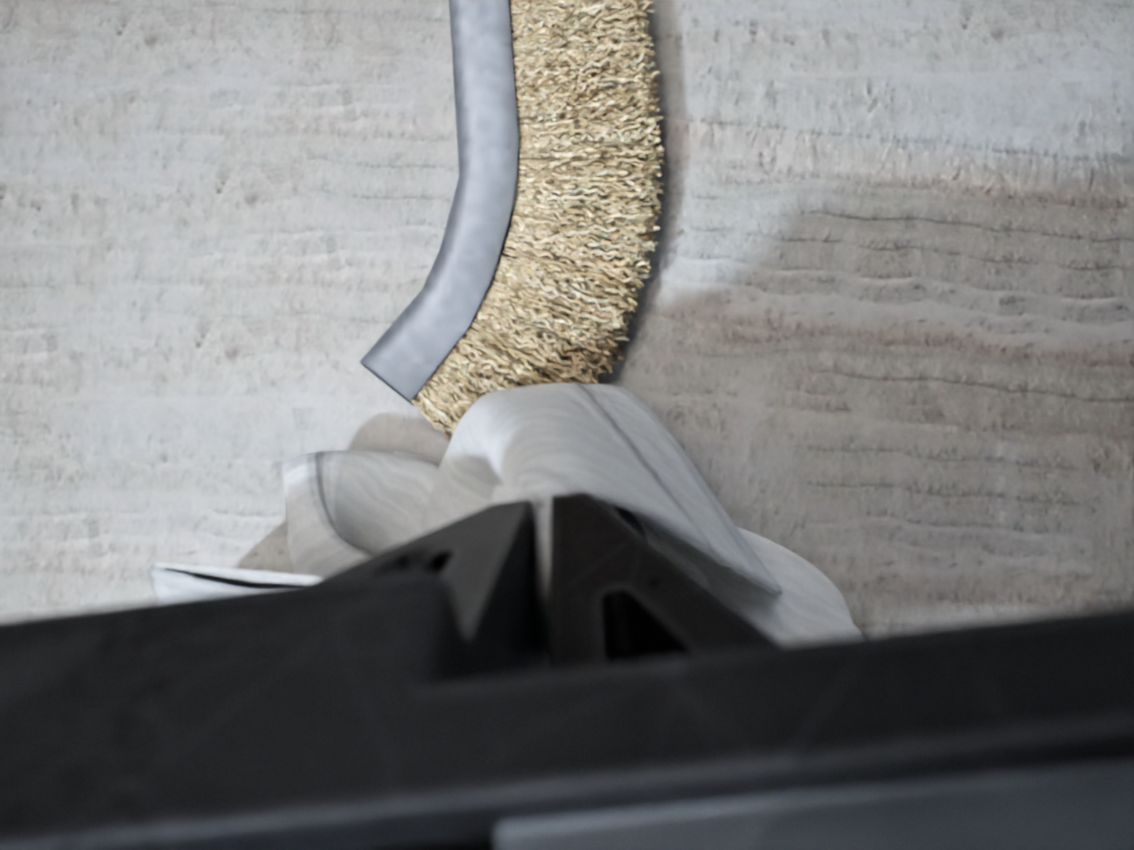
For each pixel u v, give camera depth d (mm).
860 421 227
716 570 203
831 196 238
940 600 220
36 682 53
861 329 232
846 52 245
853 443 226
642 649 91
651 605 85
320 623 54
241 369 230
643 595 86
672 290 234
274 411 228
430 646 52
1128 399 228
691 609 84
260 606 56
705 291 233
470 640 61
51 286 234
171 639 54
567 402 163
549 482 108
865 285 234
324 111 243
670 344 231
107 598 220
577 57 225
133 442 227
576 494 101
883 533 222
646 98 222
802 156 240
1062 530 222
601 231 218
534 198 222
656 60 245
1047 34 246
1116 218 237
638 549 92
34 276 235
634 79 222
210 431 227
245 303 233
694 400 228
